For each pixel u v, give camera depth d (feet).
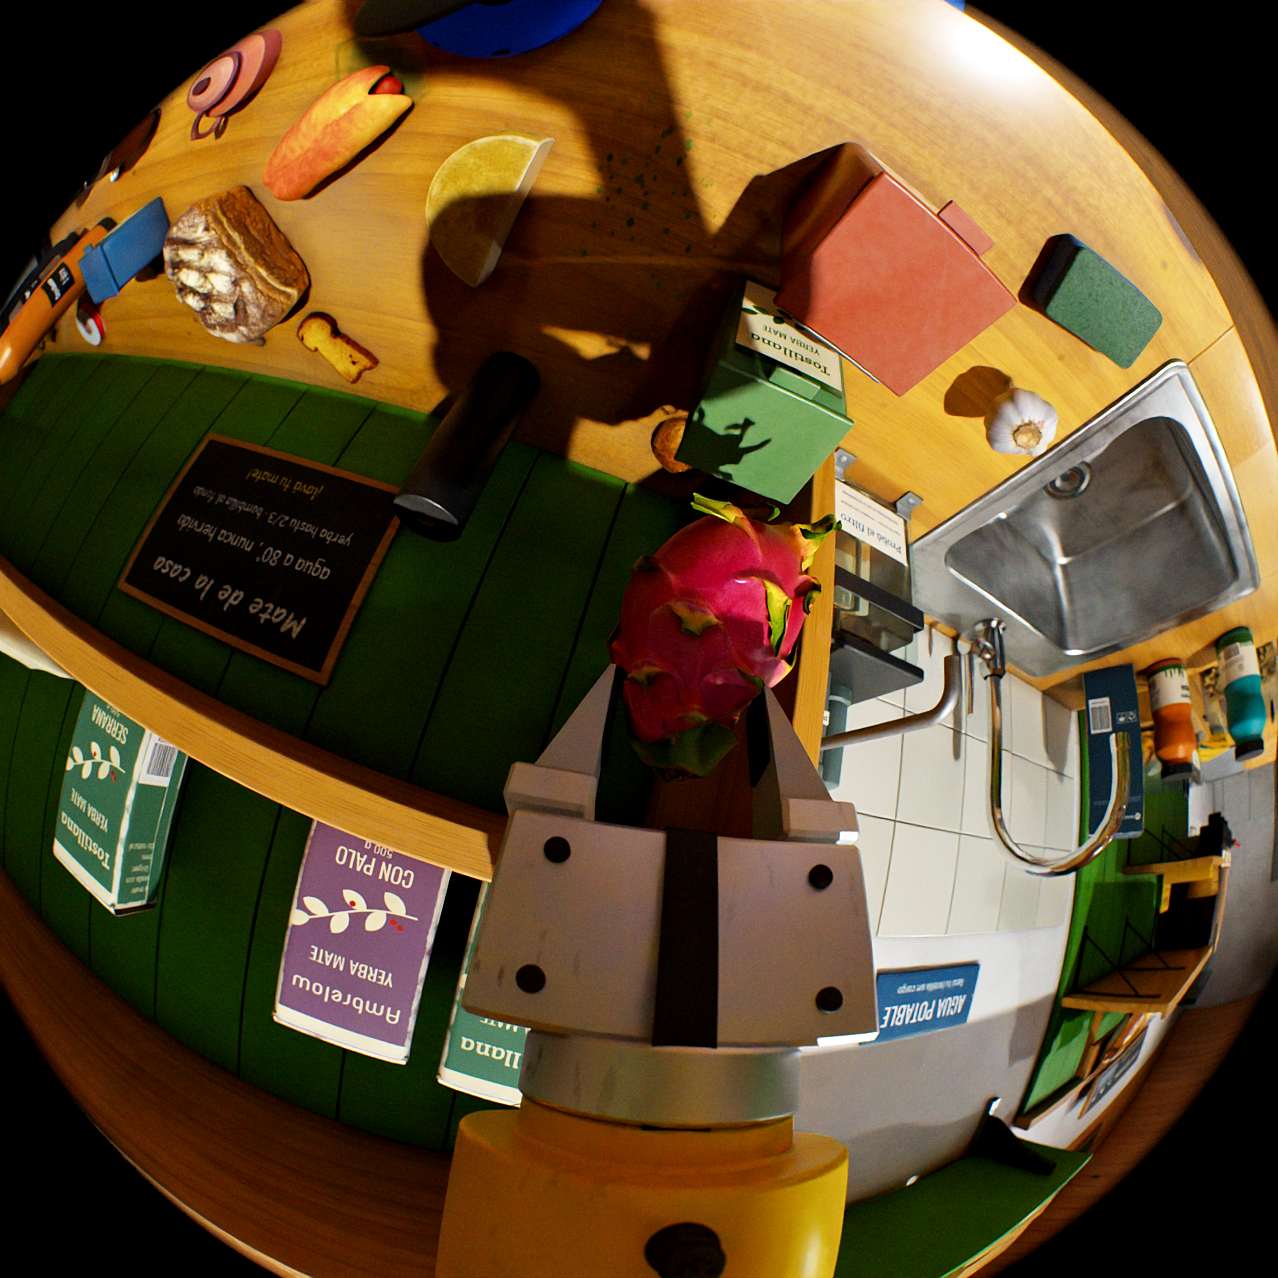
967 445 1.143
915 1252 0.527
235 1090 0.655
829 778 1.316
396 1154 0.766
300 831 1.091
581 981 0.261
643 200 0.786
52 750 0.779
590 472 1.732
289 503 1.322
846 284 0.531
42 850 0.639
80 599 0.957
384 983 0.715
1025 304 0.687
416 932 0.774
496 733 1.357
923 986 1.521
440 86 0.498
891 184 0.364
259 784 0.529
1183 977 1.137
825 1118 1.242
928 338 0.558
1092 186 0.311
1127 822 1.456
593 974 0.266
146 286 0.866
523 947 0.274
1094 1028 1.343
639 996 0.257
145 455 1.178
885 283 0.506
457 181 0.704
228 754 0.523
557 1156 0.170
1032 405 0.767
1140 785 1.461
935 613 1.971
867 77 0.373
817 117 0.503
